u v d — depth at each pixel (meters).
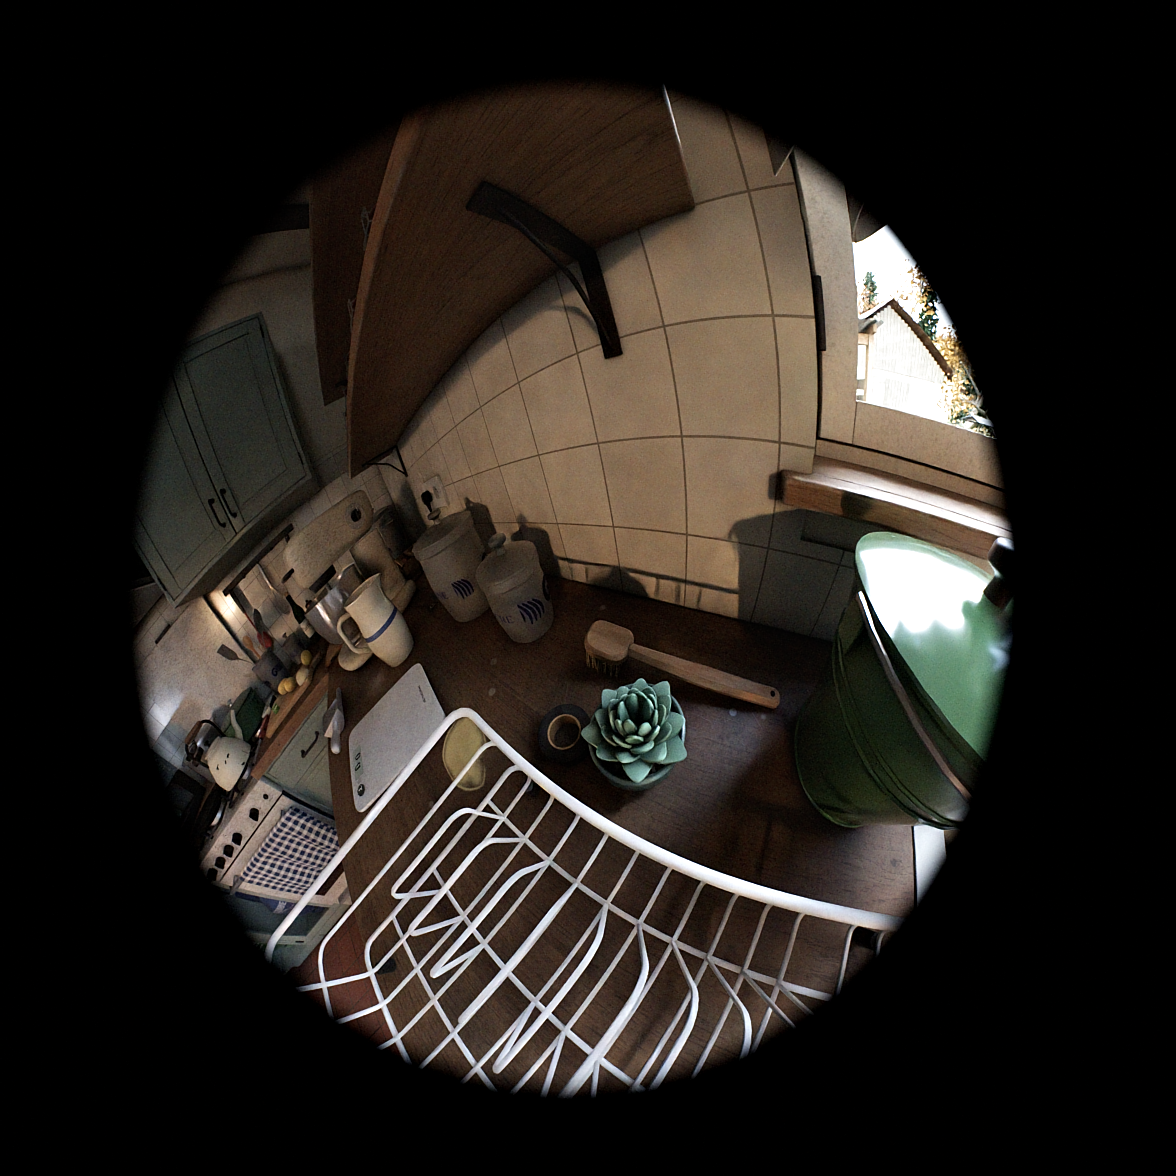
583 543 0.384
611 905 0.092
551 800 0.169
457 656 0.382
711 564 0.265
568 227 0.081
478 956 0.065
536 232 0.079
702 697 0.222
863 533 0.114
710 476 0.210
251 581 0.410
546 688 0.295
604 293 0.143
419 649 0.426
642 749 0.133
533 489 0.380
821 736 0.092
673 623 0.312
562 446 0.300
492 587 0.300
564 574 0.460
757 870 0.078
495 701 0.296
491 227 0.065
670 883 0.101
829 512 0.120
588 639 0.271
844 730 0.067
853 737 0.057
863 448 0.118
